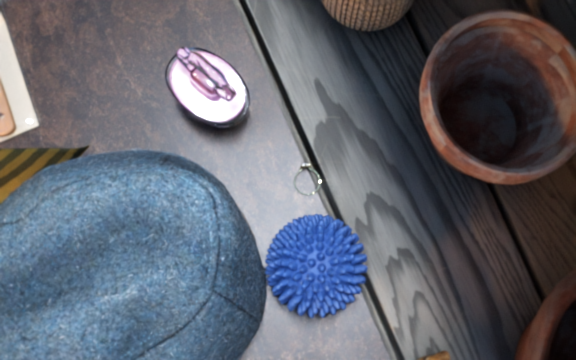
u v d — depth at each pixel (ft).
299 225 1.512
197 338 1.365
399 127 1.738
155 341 1.344
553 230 1.688
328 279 1.476
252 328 1.554
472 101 1.729
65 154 1.600
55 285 1.362
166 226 1.353
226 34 1.781
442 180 1.713
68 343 1.317
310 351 1.635
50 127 1.740
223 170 1.716
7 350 1.309
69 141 1.733
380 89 1.756
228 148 1.726
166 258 1.335
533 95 1.620
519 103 1.682
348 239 1.508
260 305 1.559
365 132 1.736
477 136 1.712
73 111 1.747
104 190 1.350
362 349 1.635
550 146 1.486
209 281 1.343
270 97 1.749
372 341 1.639
